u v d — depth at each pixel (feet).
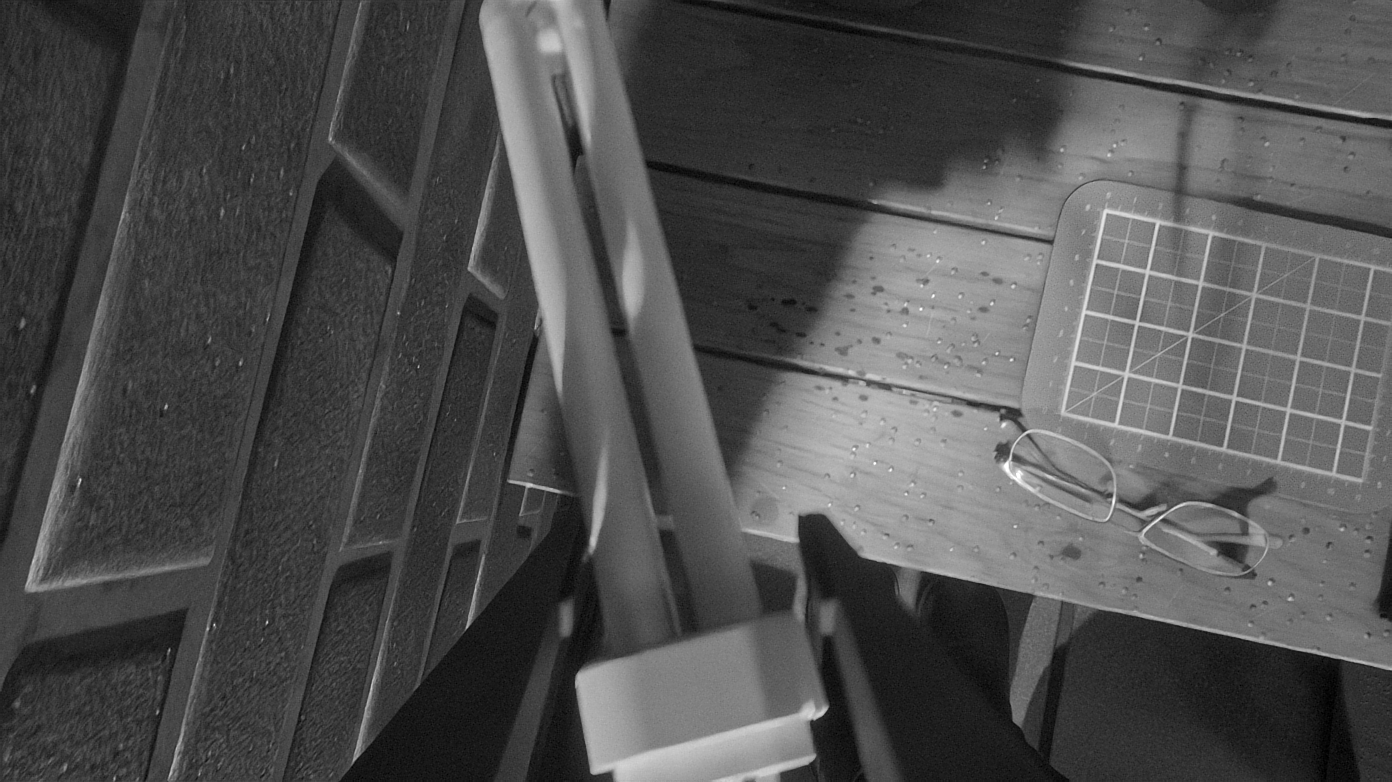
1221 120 1.586
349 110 0.873
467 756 0.310
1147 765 4.094
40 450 0.574
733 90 1.610
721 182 1.643
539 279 0.536
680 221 1.593
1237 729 4.097
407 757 0.309
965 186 1.586
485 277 1.406
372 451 1.103
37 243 0.526
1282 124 1.583
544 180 0.549
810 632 4.112
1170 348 1.547
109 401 0.616
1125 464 1.541
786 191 1.621
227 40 0.666
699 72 1.614
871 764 0.344
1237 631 1.514
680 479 0.487
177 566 0.746
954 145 1.593
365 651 1.224
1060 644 4.148
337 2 0.811
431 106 1.084
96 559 0.636
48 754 0.635
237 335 0.754
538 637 0.387
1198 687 4.116
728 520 0.482
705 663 0.438
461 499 1.557
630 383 1.571
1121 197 1.570
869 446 1.553
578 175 1.604
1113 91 1.594
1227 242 1.559
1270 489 1.524
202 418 0.728
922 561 1.535
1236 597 1.519
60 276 0.548
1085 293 1.558
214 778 0.871
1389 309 1.544
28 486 0.570
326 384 0.934
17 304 0.520
